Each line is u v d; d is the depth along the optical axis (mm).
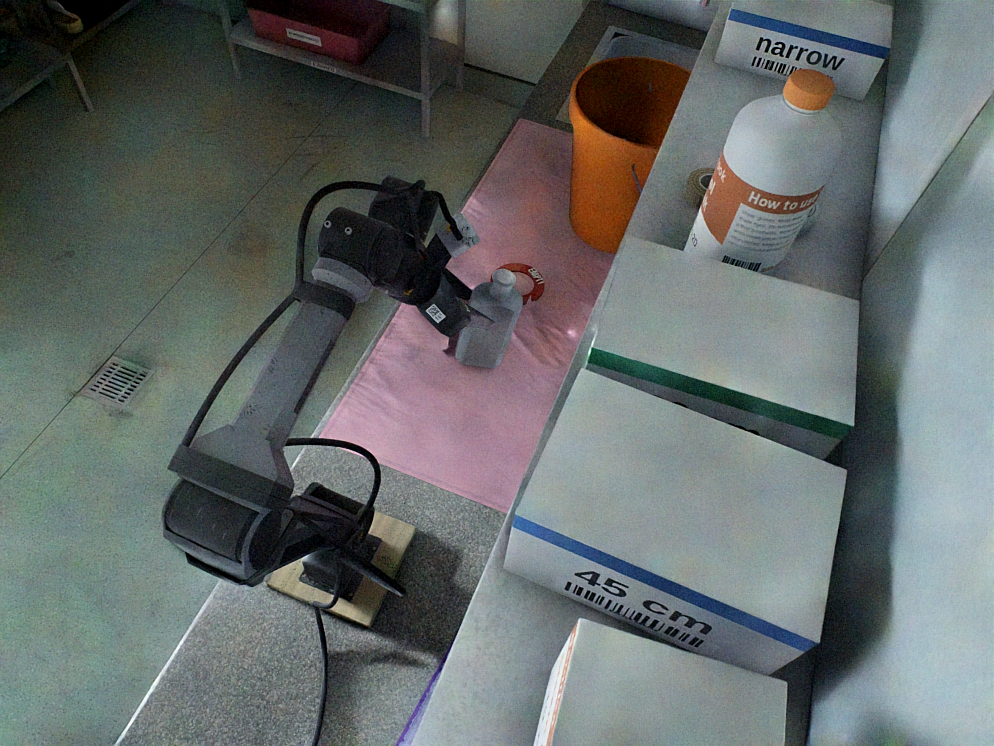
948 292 532
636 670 399
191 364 2259
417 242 734
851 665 472
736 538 471
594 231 1355
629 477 490
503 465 1114
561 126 1611
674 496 485
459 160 2917
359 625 961
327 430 1124
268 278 2484
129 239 2536
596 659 401
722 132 887
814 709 504
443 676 503
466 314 831
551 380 1212
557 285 1336
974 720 331
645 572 457
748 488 492
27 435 2076
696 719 387
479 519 1060
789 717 505
